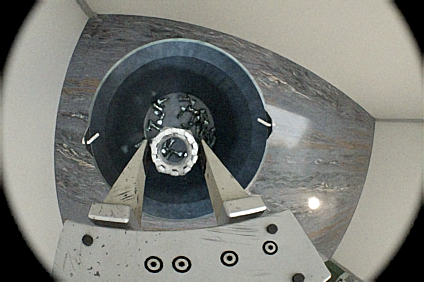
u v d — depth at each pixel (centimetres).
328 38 33.7
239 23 41.4
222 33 48.5
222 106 39.8
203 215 25.3
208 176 12.8
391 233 38.8
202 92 42.1
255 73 51.9
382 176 65.0
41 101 26.5
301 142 58.1
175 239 5.8
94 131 21.2
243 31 45.3
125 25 40.3
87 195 39.7
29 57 16.5
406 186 41.6
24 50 13.7
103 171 21.5
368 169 79.5
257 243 6.0
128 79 25.4
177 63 29.1
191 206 27.4
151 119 43.2
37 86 23.2
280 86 54.5
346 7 19.4
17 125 17.1
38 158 26.9
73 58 36.2
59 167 36.5
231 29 45.6
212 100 42.3
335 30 29.0
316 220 65.3
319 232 67.7
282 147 55.8
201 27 46.7
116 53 40.6
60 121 36.4
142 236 5.5
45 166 30.5
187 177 38.4
